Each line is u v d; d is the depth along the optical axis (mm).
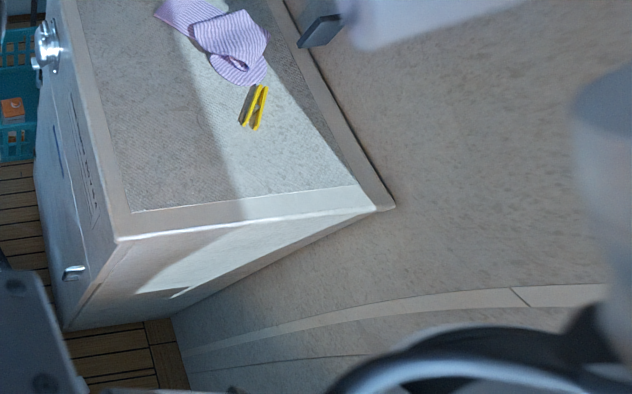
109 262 689
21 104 1528
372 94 624
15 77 1819
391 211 620
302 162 625
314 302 780
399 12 115
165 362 1388
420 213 589
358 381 162
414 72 576
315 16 702
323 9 687
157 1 748
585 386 176
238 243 690
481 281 554
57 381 150
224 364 1125
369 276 667
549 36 494
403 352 173
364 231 662
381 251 643
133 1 747
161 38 715
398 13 115
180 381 1367
